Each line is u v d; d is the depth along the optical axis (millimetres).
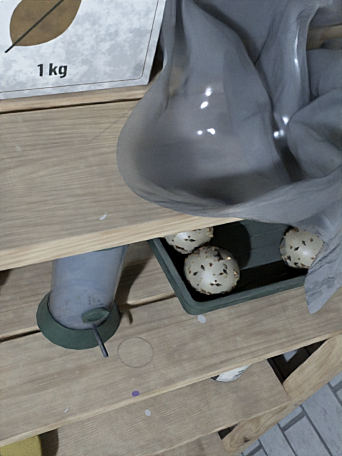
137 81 348
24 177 283
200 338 598
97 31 305
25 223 263
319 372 854
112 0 292
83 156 301
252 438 1134
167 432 866
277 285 610
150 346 580
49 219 268
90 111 327
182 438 865
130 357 567
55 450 817
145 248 664
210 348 592
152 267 648
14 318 571
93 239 271
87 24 299
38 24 287
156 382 555
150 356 572
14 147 295
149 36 322
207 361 581
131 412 876
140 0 299
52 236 261
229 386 938
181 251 635
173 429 871
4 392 519
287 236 659
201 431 878
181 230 297
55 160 295
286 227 726
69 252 272
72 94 334
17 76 308
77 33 301
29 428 502
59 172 290
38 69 310
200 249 611
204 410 901
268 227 721
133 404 885
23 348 551
